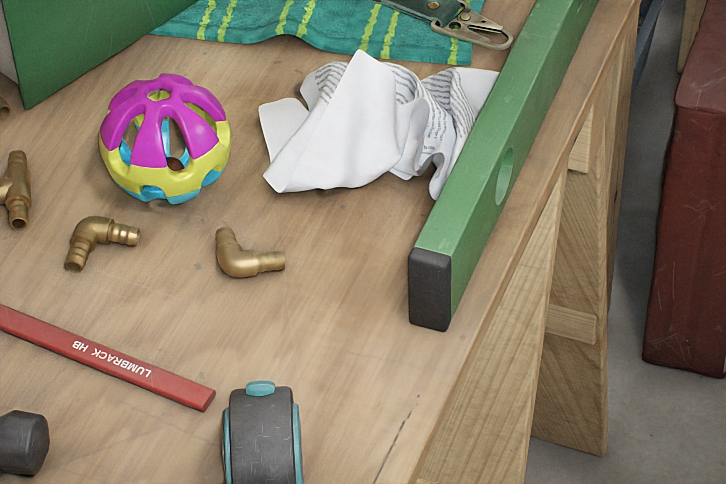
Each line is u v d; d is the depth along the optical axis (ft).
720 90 6.030
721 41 6.204
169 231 3.928
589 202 5.195
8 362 3.687
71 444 3.540
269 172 3.971
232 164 4.066
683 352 6.776
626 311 7.076
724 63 6.119
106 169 4.066
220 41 4.355
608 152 6.276
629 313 7.068
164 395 3.605
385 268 3.836
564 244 5.439
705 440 6.638
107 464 3.504
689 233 6.354
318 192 3.998
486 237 3.855
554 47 4.052
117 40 4.289
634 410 6.742
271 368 3.657
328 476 3.470
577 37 4.275
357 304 3.768
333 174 3.926
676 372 6.860
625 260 7.261
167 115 3.823
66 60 4.194
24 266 3.869
